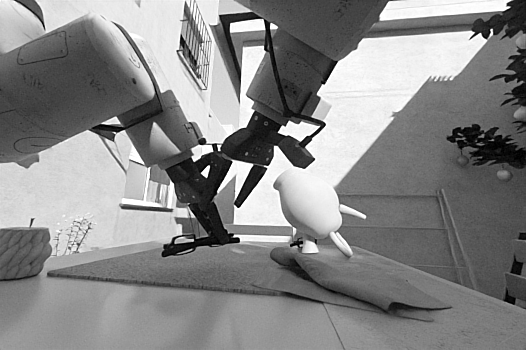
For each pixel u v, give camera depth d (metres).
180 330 0.181
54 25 1.896
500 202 1.346
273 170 1.571
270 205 1.516
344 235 1.413
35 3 0.274
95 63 0.211
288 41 0.272
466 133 1.284
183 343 0.162
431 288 0.313
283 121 0.316
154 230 3.365
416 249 1.343
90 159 2.251
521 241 0.574
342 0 0.180
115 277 0.312
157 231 3.445
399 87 1.599
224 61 2.166
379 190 1.450
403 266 0.476
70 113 0.233
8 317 0.194
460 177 1.407
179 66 4.159
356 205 1.446
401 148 1.496
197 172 0.378
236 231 1.240
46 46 0.207
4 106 0.213
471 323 0.205
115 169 2.585
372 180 1.471
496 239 1.304
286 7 0.199
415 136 1.503
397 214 1.403
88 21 0.208
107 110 0.249
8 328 0.176
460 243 1.227
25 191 1.686
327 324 0.199
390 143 1.513
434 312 0.228
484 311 0.235
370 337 0.175
